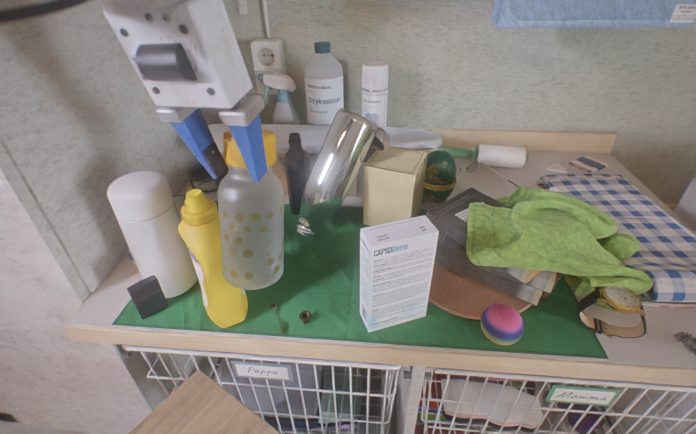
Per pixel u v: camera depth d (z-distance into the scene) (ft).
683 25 1.937
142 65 0.888
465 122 3.098
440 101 3.018
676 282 1.631
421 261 1.505
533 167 2.888
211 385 1.815
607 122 2.996
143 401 2.269
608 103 2.913
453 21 2.687
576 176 2.551
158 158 2.395
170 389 2.535
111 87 1.956
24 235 1.597
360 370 4.037
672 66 2.726
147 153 2.280
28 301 1.901
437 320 1.704
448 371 1.845
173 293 1.813
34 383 2.385
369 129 1.941
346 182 2.006
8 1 1.406
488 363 1.573
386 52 2.845
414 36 2.765
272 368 1.949
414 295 1.611
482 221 1.873
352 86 3.013
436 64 2.862
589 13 1.949
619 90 2.852
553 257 1.538
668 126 2.971
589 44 2.694
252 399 2.517
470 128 3.125
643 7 1.921
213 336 1.650
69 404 2.507
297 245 2.151
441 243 1.870
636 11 1.933
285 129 2.571
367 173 2.097
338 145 1.938
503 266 1.609
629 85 2.825
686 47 2.650
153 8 0.769
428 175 2.292
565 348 1.576
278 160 2.629
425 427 2.315
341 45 2.845
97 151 1.878
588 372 1.547
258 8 2.752
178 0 0.783
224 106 0.945
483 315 1.597
